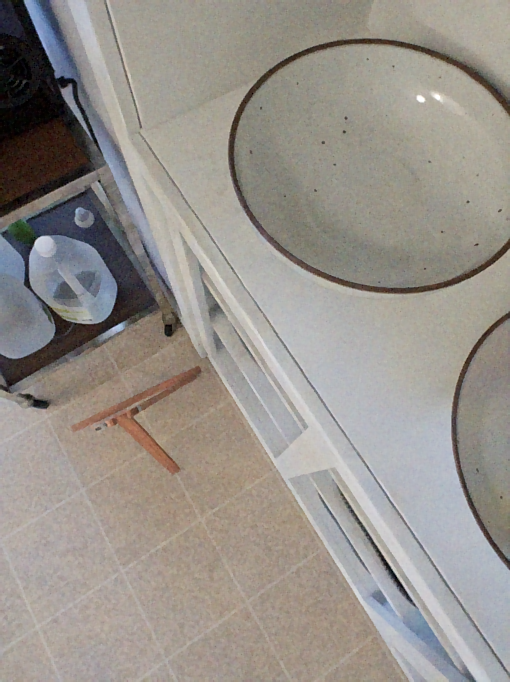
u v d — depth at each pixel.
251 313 0.418
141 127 0.485
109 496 1.181
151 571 1.128
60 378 1.276
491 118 0.420
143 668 1.063
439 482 0.374
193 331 1.080
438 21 0.449
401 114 0.465
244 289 0.426
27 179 0.663
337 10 0.487
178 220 0.454
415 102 0.456
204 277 0.745
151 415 1.249
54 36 0.688
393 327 0.416
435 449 0.383
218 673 1.063
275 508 1.180
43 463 1.203
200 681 1.057
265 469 1.210
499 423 0.381
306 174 0.453
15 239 1.190
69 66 0.714
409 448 0.382
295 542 1.156
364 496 0.371
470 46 0.433
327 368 0.403
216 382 1.282
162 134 0.480
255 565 1.137
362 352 0.408
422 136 0.463
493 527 0.331
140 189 0.604
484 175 0.430
